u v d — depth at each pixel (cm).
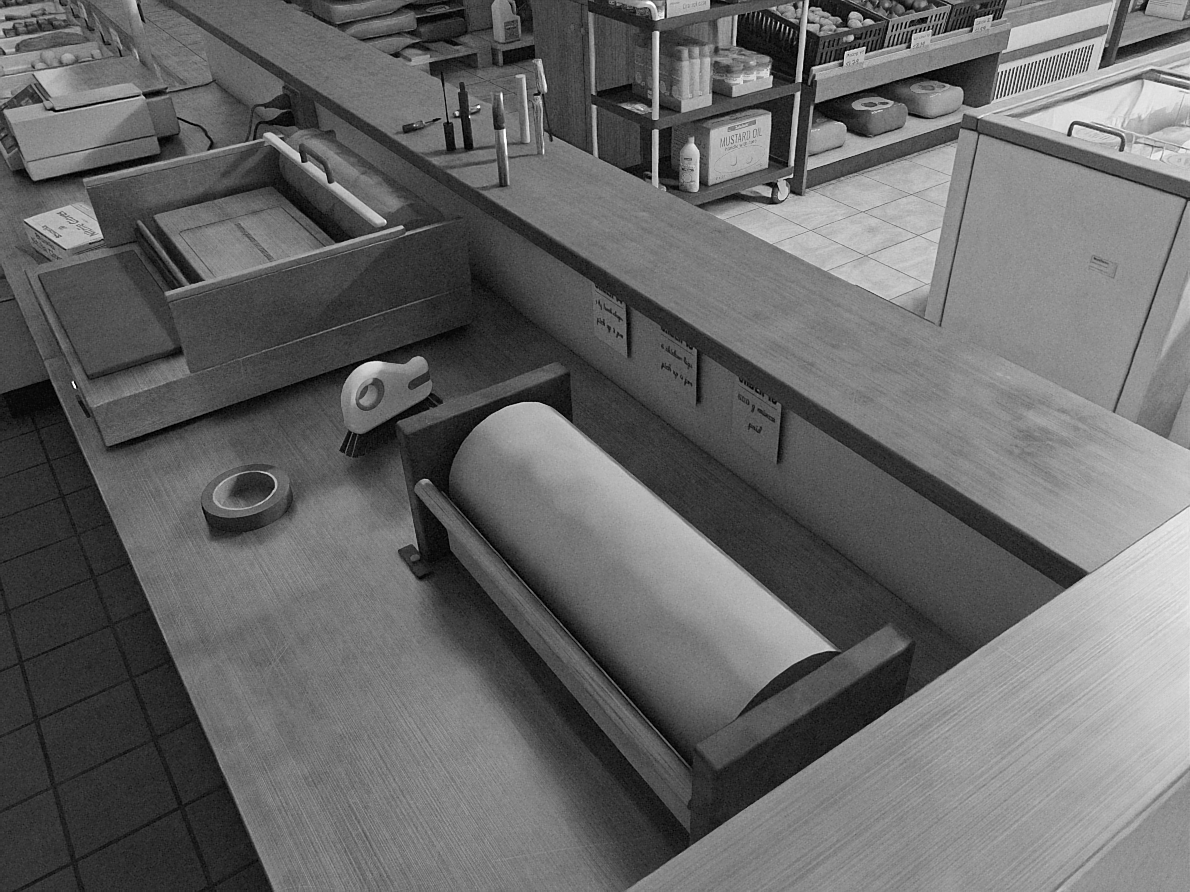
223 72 278.5
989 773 52.1
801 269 120.9
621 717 84.7
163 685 221.5
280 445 140.7
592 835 89.9
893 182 443.7
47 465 290.3
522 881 86.5
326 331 150.3
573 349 159.1
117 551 258.5
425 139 163.5
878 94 491.2
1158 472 87.0
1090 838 49.0
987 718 55.0
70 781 201.8
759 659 81.2
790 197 433.7
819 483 117.8
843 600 112.7
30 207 215.9
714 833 49.9
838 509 116.6
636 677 87.7
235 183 184.0
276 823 91.9
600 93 395.9
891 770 52.5
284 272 141.6
